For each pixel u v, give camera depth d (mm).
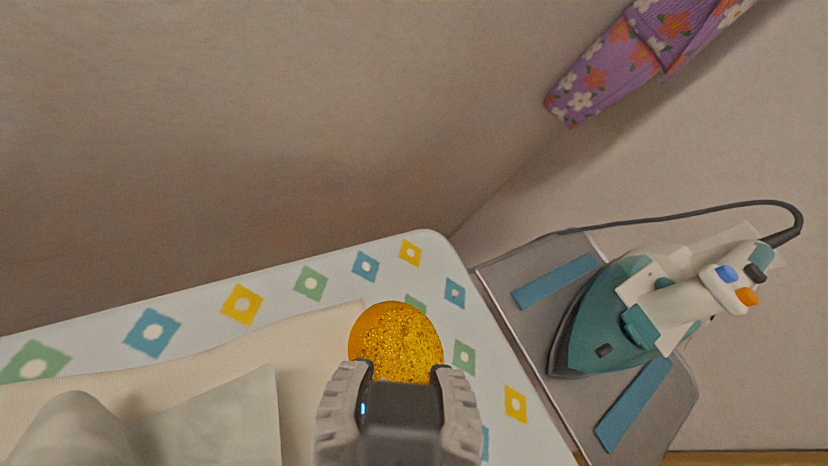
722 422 626
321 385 216
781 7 480
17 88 233
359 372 183
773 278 537
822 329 504
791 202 506
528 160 856
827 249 486
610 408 320
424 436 89
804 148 486
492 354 286
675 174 615
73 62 235
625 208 693
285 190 481
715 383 624
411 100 440
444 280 308
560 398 303
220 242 519
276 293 237
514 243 941
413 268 301
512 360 291
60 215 340
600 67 504
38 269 389
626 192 686
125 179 339
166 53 258
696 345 637
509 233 948
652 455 312
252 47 284
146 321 196
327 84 354
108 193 344
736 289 268
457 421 147
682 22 432
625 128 667
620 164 686
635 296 331
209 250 523
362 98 396
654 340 293
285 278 245
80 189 325
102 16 221
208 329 207
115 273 463
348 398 158
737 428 610
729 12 374
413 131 504
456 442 134
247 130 357
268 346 215
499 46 430
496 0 363
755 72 511
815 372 518
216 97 308
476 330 293
